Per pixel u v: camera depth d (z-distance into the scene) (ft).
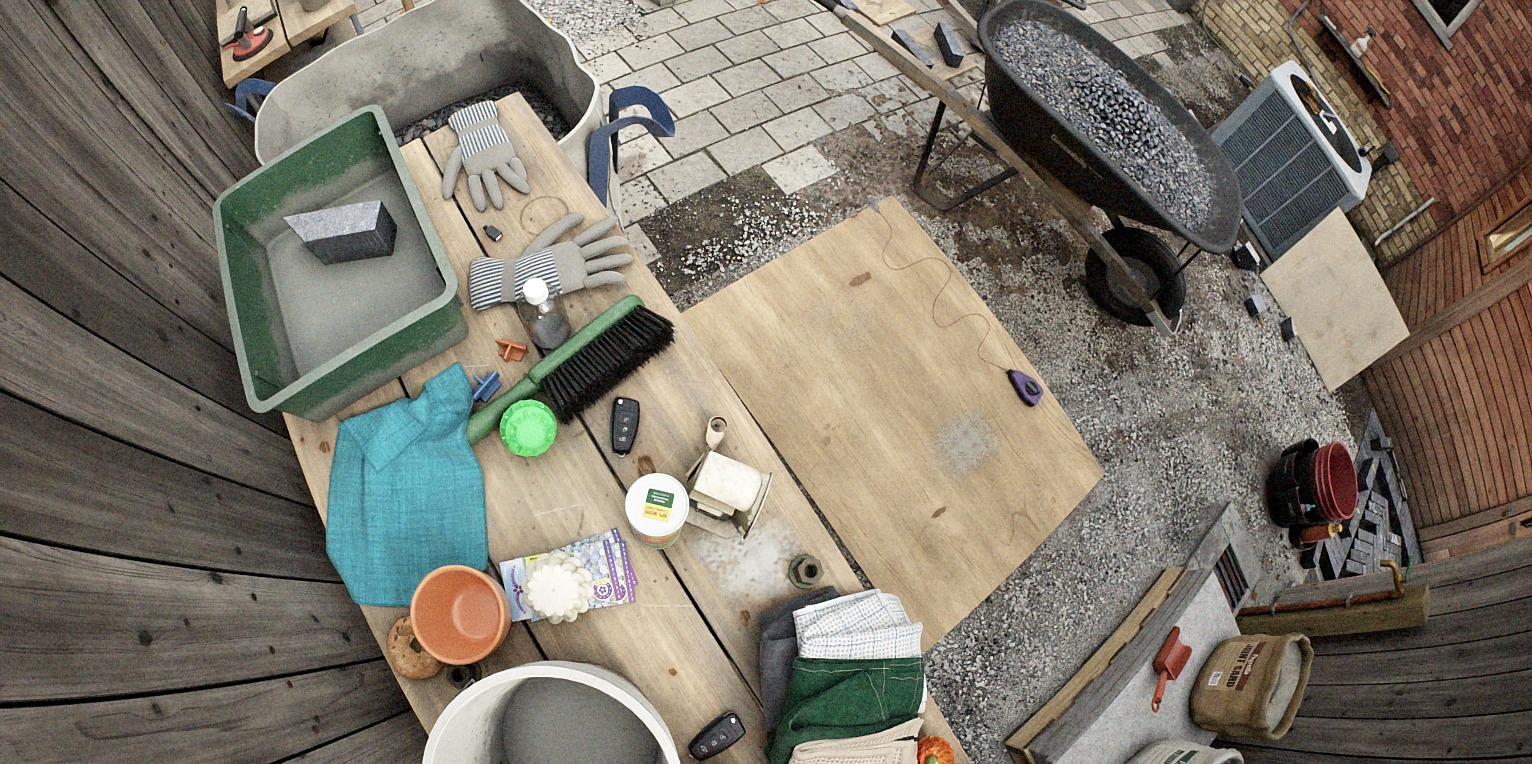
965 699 4.812
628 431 2.660
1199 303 6.133
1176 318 5.338
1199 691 3.862
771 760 2.221
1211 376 5.834
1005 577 5.104
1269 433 5.630
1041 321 5.872
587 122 3.816
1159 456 5.487
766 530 2.603
